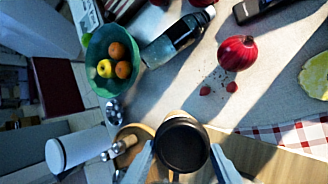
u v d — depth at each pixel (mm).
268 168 285
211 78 351
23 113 3367
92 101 1866
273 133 290
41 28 1442
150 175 436
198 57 366
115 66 490
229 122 334
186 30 314
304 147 266
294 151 266
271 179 284
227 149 324
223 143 328
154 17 432
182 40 322
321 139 254
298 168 261
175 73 403
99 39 500
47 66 827
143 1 437
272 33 285
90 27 595
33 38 1540
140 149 453
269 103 293
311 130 260
